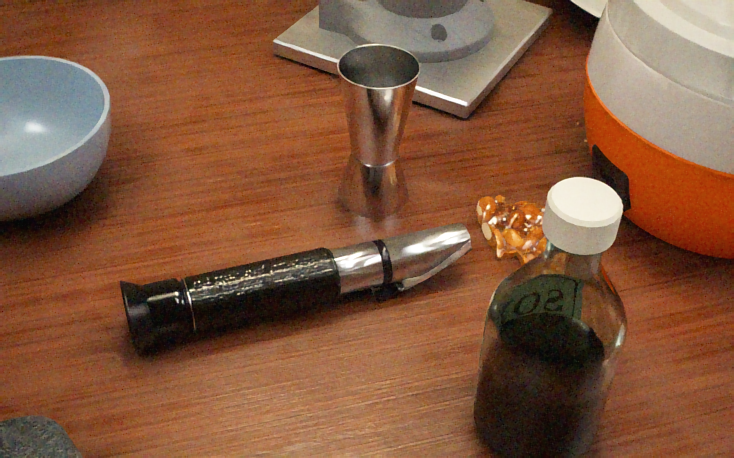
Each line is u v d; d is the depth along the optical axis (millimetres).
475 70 648
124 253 528
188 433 442
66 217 548
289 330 490
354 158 544
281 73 662
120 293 505
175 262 524
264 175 581
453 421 452
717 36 460
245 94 643
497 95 651
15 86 576
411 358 479
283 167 587
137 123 616
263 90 647
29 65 570
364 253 491
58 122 582
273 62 672
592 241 358
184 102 634
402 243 497
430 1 645
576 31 717
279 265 479
